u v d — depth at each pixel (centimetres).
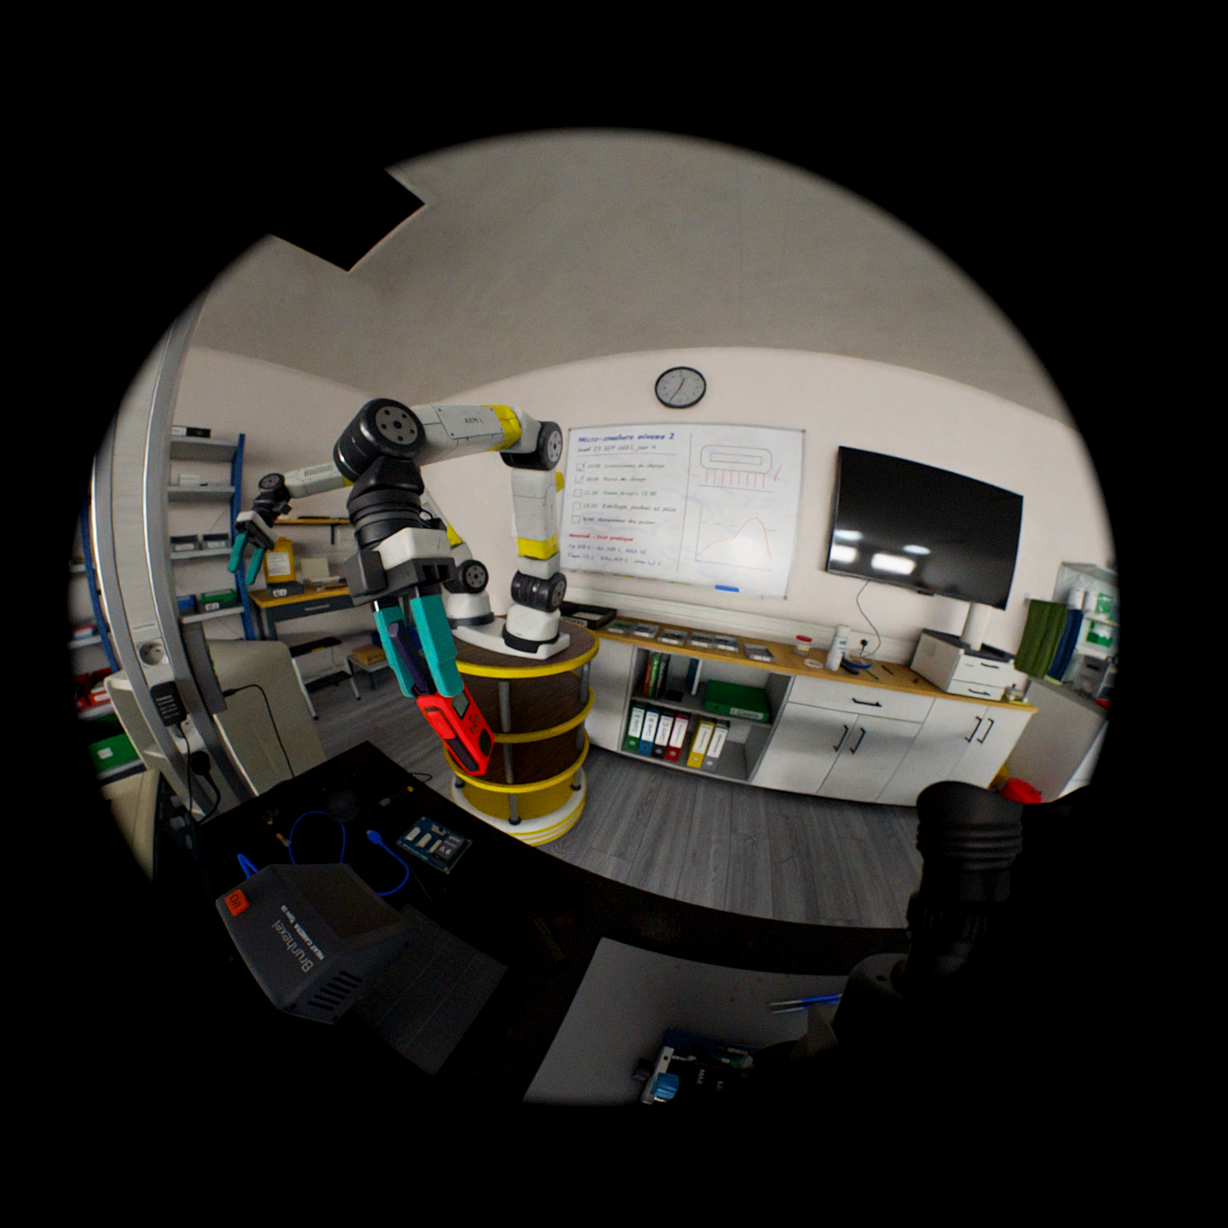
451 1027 10.1
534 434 43.5
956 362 55.0
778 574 138.2
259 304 45.7
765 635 148.4
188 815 16.0
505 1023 12.1
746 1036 9.6
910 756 89.7
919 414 84.1
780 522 132.0
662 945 22.5
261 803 28.9
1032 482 57.9
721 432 132.0
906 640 114.3
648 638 136.7
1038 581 67.1
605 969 19.5
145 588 15.7
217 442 69.3
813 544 128.3
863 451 99.4
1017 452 58.7
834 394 102.3
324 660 189.2
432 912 23.7
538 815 93.4
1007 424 57.1
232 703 44.0
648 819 113.5
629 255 64.0
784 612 141.8
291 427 124.0
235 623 121.4
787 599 139.9
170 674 19.6
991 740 68.2
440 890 27.2
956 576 90.3
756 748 131.3
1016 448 58.4
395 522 20.9
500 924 24.2
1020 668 72.8
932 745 84.1
